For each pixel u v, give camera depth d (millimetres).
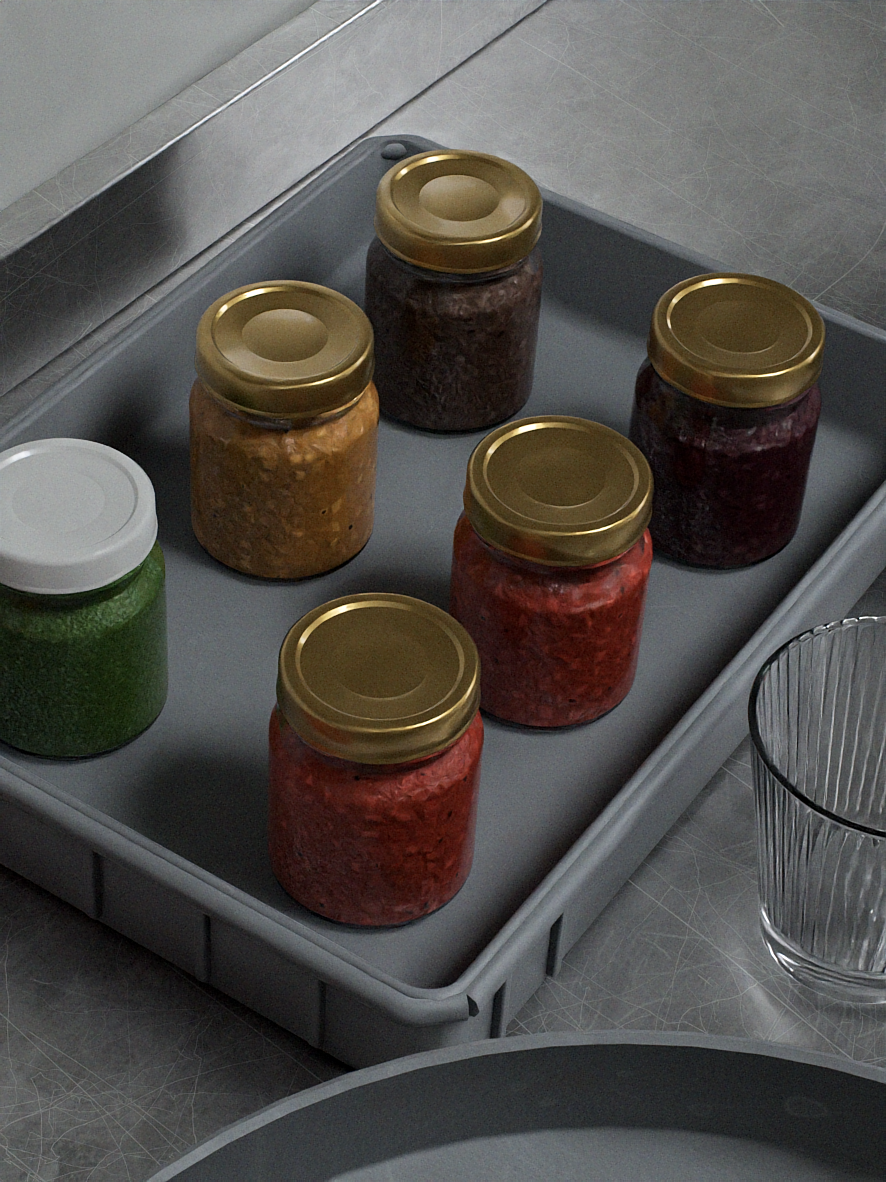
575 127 1129
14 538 801
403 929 808
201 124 1014
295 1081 771
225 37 1041
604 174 1106
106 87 991
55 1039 777
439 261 922
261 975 769
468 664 770
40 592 800
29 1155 748
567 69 1161
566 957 808
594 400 993
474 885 822
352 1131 449
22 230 958
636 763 862
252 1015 787
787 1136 463
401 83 1124
